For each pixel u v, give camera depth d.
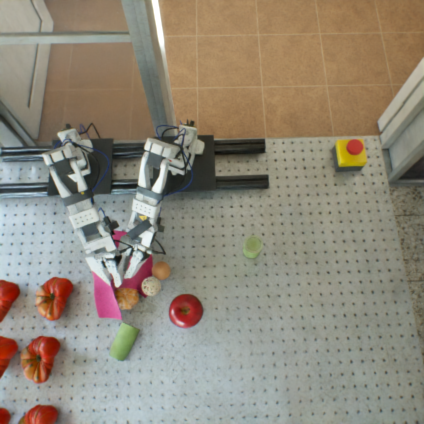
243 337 0.952
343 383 0.919
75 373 0.926
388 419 0.894
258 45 2.205
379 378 0.922
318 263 1.009
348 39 2.217
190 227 1.040
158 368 0.930
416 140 1.727
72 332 0.956
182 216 1.050
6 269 1.005
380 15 2.272
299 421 0.893
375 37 2.221
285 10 2.284
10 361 0.935
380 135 2.022
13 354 0.917
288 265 1.007
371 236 1.032
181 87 2.117
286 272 1.002
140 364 0.932
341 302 0.978
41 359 0.894
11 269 1.005
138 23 1.042
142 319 0.965
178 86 2.119
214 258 1.013
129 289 0.950
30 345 0.897
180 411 0.900
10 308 0.974
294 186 1.077
